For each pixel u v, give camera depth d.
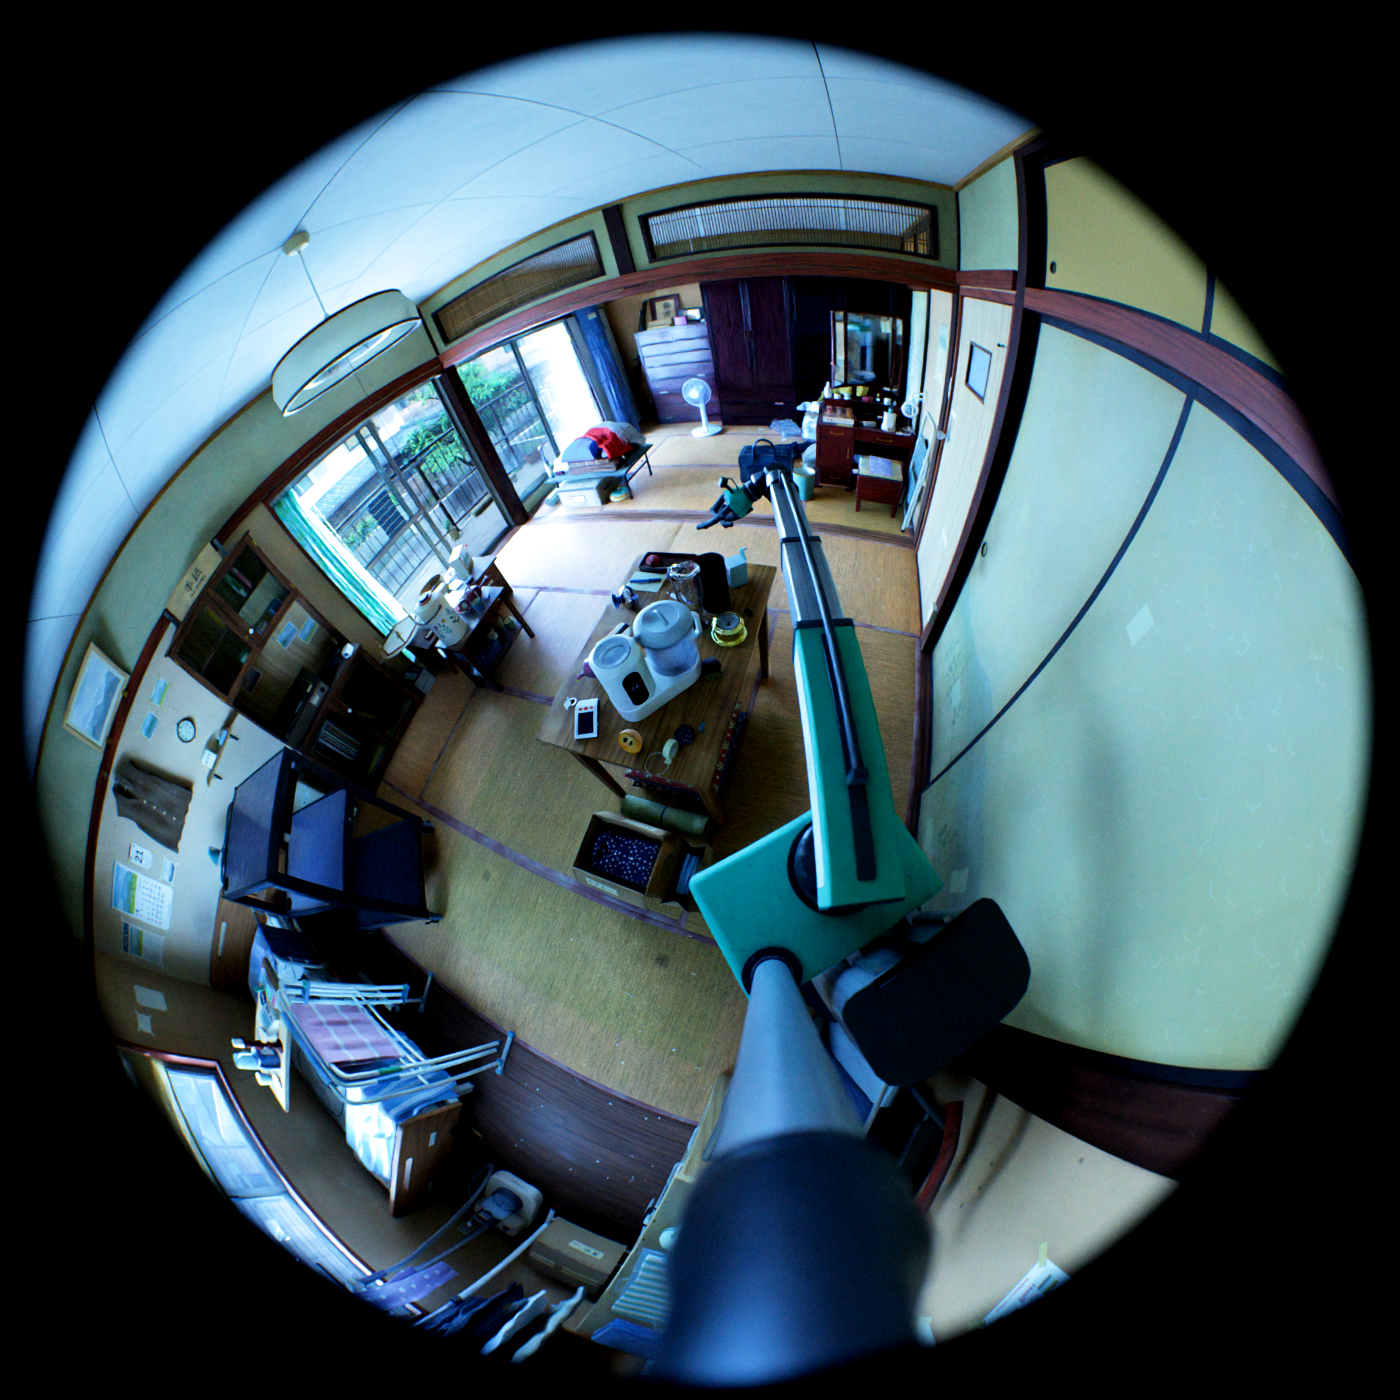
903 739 1.716
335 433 1.338
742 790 1.734
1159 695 0.306
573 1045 1.239
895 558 2.320
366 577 2.025
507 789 1.924
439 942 1.528
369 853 1.630
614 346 3.412
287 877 0.780
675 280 1.241
